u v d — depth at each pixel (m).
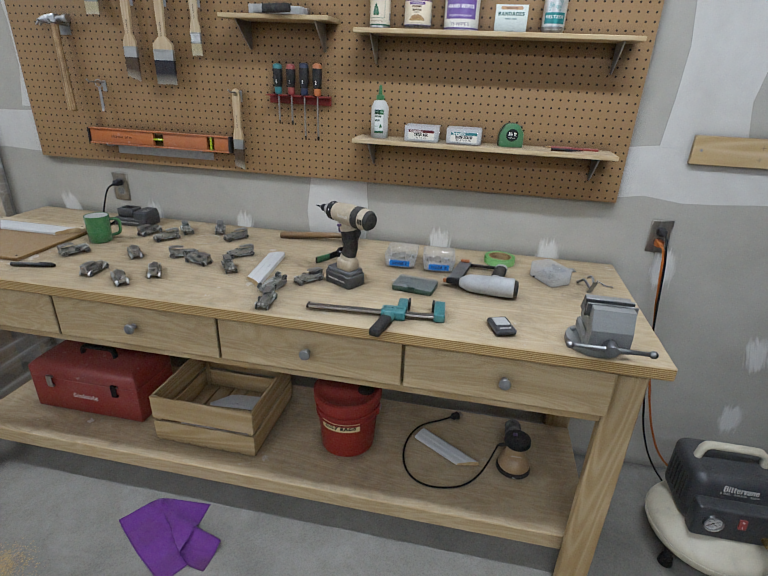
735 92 1.473
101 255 1.628
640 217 1.673
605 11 1.436
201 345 1.404
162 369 1.982
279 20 1.554
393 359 1.293
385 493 1.631
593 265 1.733
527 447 1.677
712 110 1.503
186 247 1.731
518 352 1.188
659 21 1.420
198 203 1.990
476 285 1.441
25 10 1.782
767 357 1.782
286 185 1.883
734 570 1.475
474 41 1.535
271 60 1.681
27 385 2.083
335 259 1.683
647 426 1.996
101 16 1.736
